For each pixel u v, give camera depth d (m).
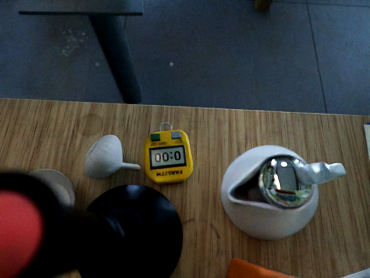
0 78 1.422
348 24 1.661
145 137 0.362
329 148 0.365
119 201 0.265
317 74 1.509
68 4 0.680
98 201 0.309
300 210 0.247
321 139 0.370
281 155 0.270
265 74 1.495
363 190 0.345
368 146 0.364
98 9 0.677
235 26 1.620
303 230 0.323
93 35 1.554
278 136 0.369
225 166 0.350
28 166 0.341
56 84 1.421
